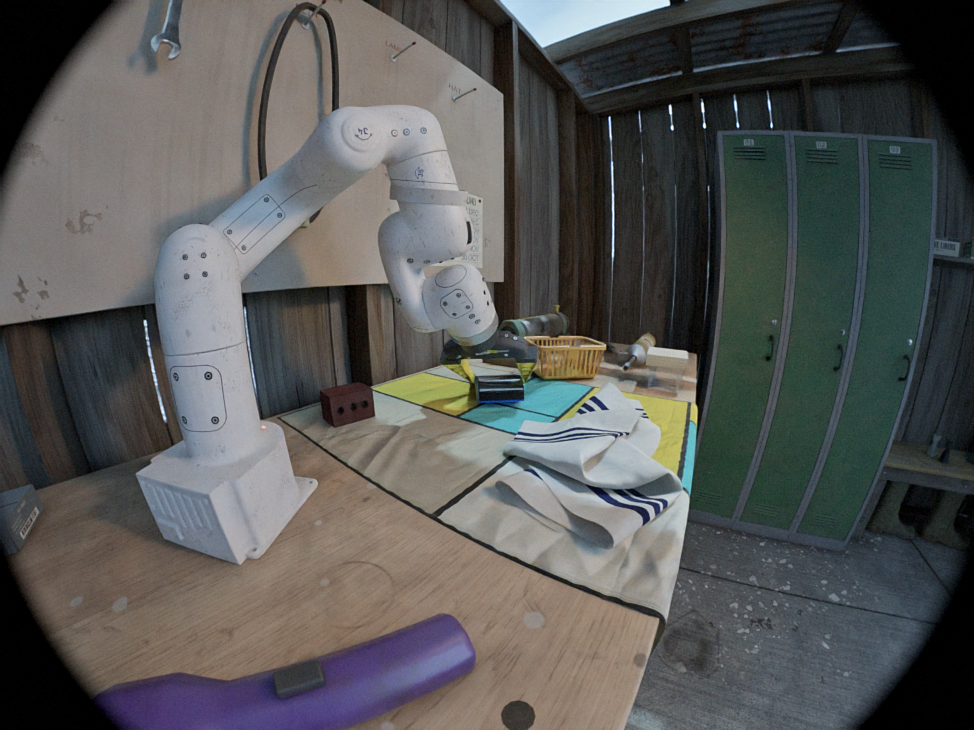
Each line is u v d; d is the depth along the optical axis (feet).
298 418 1.672
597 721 0.369
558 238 5.275
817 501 3.222
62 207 0.655
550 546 0.841
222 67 1.004
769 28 2.728
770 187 3.026
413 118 0.999
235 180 1.259
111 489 0.807
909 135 2.396
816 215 2.758
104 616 0.384
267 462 0.820
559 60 3.894
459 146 2.564
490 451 1.398
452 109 2.400
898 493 2.839
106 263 0.852
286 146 1.429
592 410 1.628
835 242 2.685
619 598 0.640
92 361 1.009
